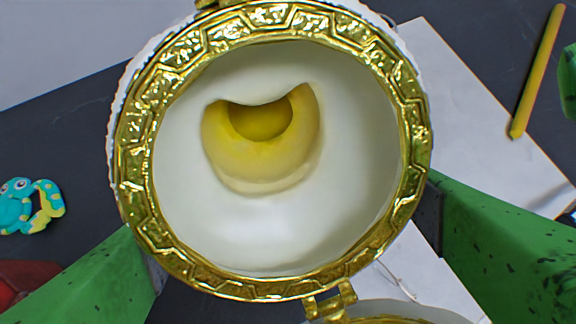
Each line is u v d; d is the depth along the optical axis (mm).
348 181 96
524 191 376
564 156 389
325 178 97
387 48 64
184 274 73
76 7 448
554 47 461
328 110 90
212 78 78
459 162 401
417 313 87
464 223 66
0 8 411
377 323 81
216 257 87
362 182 95
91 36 491
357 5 65
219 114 104
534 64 439
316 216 98
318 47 78
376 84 82
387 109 84
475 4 516
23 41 456
